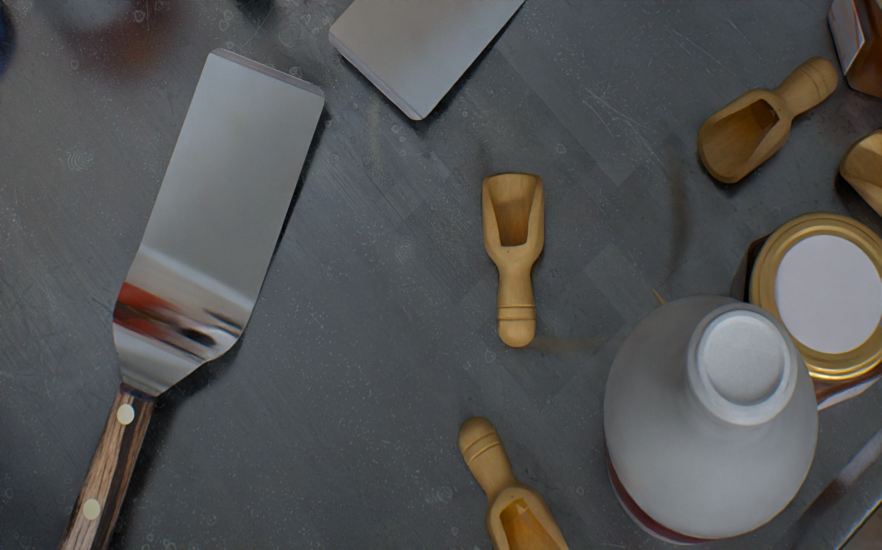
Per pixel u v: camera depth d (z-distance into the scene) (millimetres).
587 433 737
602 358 748
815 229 660
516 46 804
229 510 745
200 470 753
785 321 649
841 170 751
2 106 827
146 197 801
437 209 781
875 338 643
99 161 811
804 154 768
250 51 821
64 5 842
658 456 543
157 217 794
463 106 797
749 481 535
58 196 807
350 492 741
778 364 466
